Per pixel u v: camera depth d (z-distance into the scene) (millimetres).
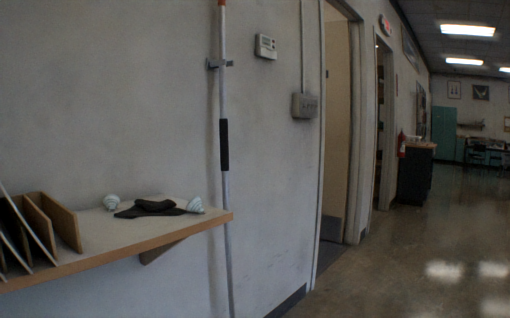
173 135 986
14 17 511
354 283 2070
